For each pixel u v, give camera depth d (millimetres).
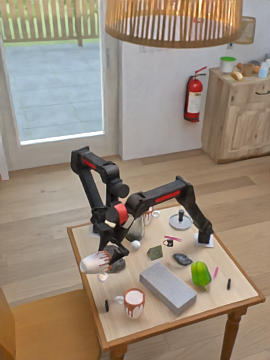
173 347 2274
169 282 1635
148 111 3773
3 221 3146
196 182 3685
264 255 2910
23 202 3358
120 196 1626
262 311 2500
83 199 3414
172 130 3990
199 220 1765
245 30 3680
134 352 2241
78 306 1940
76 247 1862
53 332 1821
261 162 4024
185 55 3598
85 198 3427
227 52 3735
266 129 3858
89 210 3289
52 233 3041
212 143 3950
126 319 1541
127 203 1503
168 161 3991
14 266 2753
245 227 3165
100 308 1580
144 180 3689
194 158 4056
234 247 2969
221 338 2332
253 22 3378
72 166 1852
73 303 1954
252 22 3663
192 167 3907
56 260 2806
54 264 2774
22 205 3323
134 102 3668
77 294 2000
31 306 1936
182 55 3587
